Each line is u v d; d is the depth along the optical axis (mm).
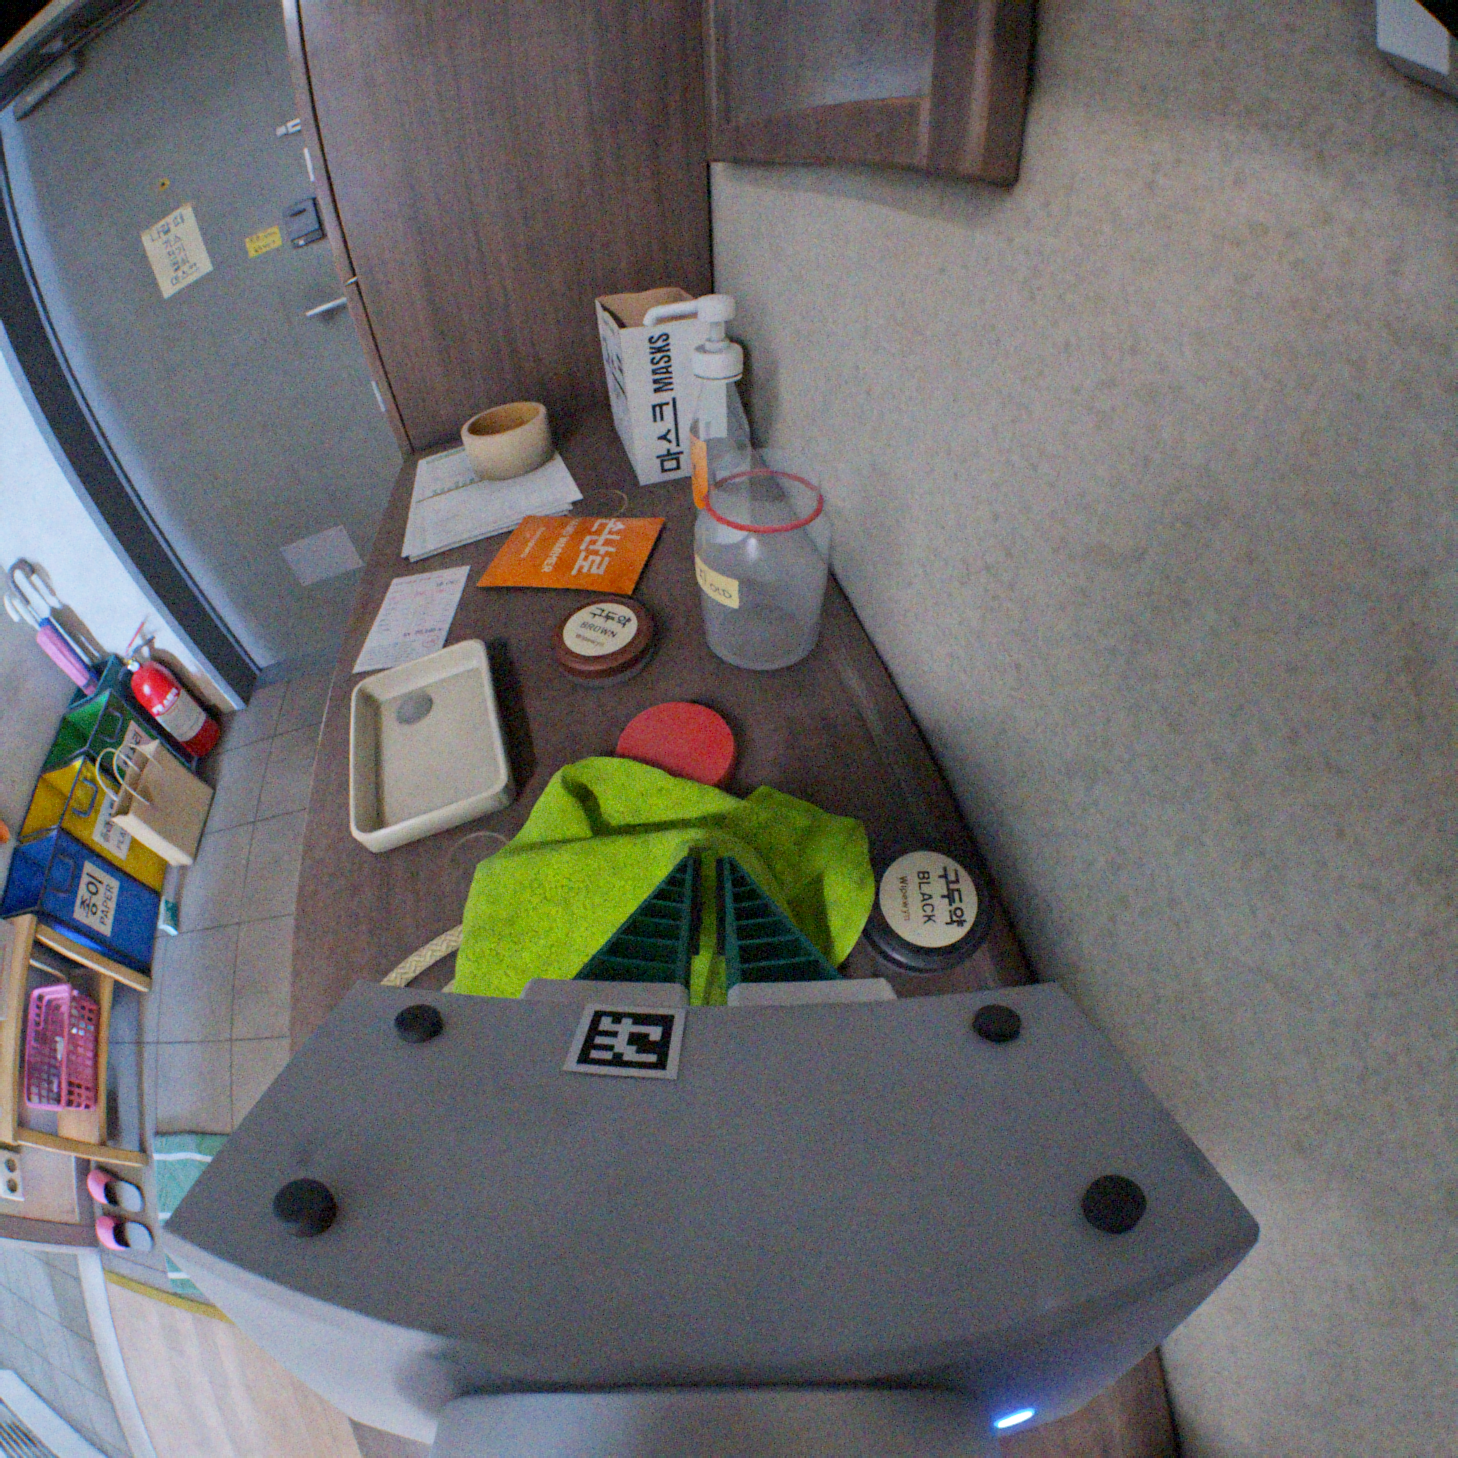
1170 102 61
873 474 327
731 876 150
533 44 257
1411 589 69
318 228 701
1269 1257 102
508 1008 68
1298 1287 84
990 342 187
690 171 414
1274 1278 96
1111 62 66
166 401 844
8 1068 462
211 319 757
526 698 364
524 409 531
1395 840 82
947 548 272
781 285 366
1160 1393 124
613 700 361
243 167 516
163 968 1031
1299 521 95
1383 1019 82
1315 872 109
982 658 267
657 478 506
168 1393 373
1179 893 165
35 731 905
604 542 436
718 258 492
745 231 395
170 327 713
